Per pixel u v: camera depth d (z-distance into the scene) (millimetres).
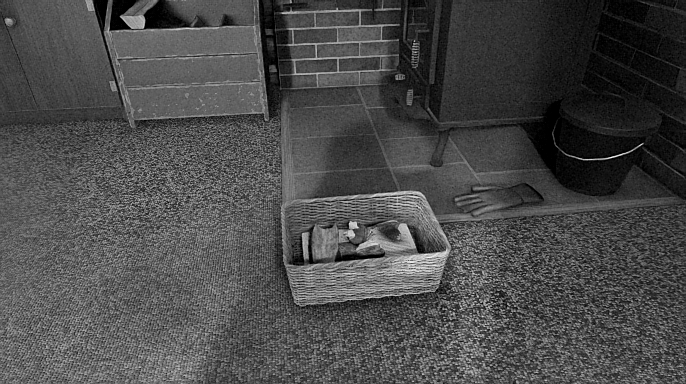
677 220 1368
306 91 2281
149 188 1545
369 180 1566
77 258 1250
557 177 1552
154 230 1351
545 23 1417
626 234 1315
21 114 1980
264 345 1003
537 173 1596
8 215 1422
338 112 2056
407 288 1104
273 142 1824
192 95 1904
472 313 1073
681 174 1447
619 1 1655
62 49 1813
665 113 1490
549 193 1489
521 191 1462
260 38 1814
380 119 1989
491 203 1408
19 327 1051
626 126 1312
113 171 1643
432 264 1063
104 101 1941
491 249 1265
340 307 1093
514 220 1376
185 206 1454
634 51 1605
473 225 1357
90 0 1731
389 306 1094
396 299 1113
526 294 1122
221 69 1861
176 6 2110
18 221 1395
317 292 1074
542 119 1586
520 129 1891
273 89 2320
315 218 1261
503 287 1143
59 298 1126
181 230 1350
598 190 1455
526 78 1504
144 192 1525
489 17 1387
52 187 1556
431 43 1496
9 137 1884
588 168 1423
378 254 1117
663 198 1458
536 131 1875
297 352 986
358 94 2241
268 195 1503
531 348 989
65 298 1125
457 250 1263
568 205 1430
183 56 1825
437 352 983
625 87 1654
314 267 1013
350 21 2165
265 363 964
